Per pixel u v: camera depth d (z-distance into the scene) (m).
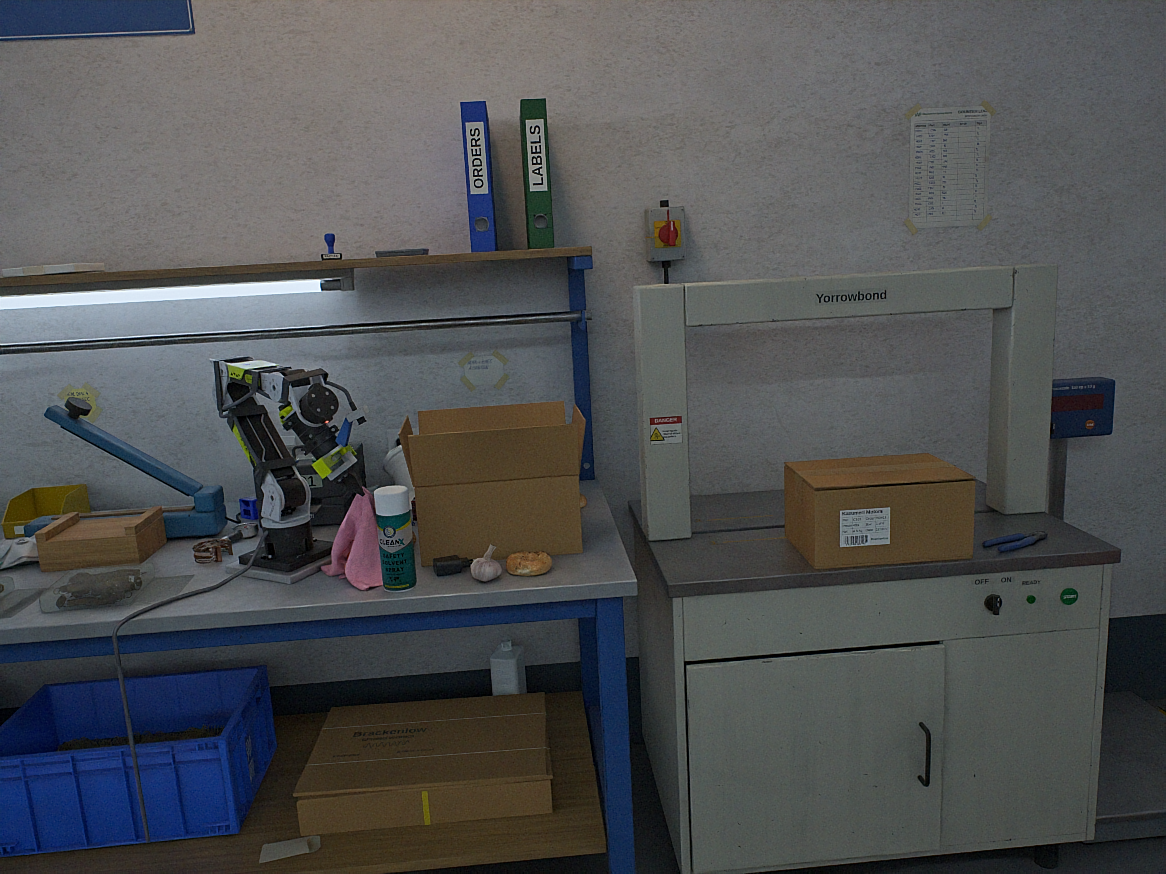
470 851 1.885
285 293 2.315
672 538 2.049
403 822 1.977
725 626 1.824
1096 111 2.375
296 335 2.148
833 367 2.457
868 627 1.848
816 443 2.495
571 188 2.316
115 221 2.251
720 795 1.877
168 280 2.202
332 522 2.109
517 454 1.770
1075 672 1.902
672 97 2.291
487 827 1.961
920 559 1.832
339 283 2.239
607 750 1.765
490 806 1.985
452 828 1.964
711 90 2.294
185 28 2.177
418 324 2.162
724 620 1.822
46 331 2.290
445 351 2.373
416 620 1.696
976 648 1.875
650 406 1.986
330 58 2.215
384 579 1.682
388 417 2.395
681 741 1.867
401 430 1.796
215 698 2.265
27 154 2.207
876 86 2.322
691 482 2.490
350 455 1.763
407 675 2.539
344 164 2.265
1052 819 1.968
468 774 1.991
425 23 2.215
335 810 1.960
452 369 2.383
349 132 2.251
